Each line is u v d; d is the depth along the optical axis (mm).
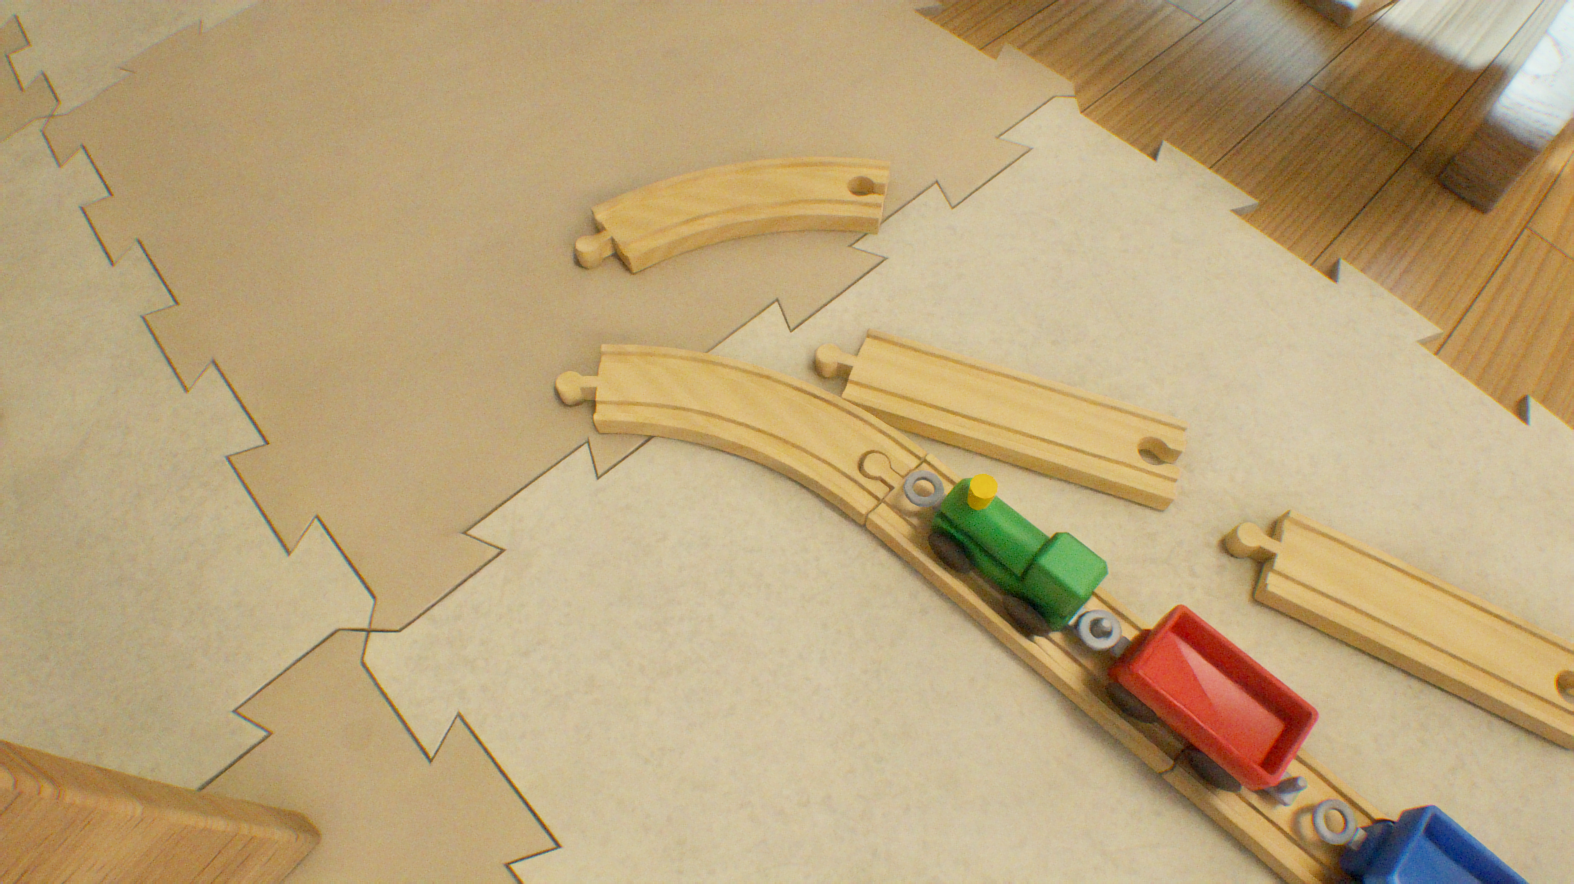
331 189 447
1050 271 417
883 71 486
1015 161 455
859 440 360
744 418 365
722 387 372
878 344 386
